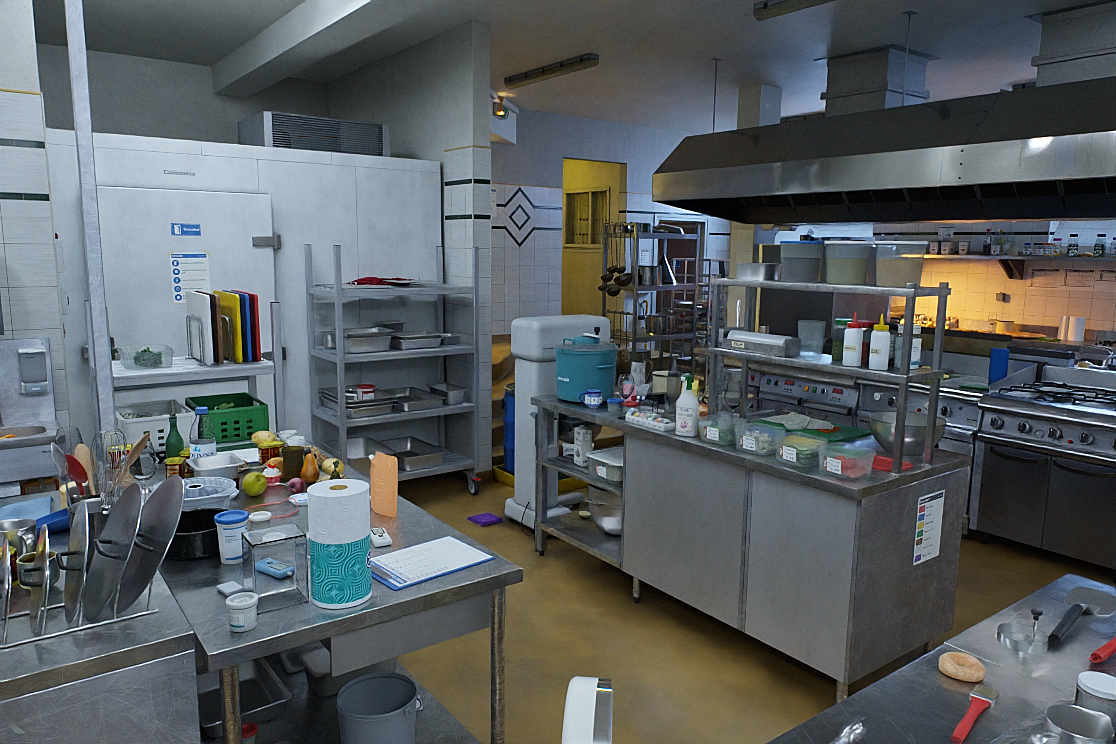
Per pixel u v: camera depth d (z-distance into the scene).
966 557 4.481
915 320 8.713
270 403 5.065
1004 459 4.473
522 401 4.699
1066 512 4.237
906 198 5.632
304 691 2.624
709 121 9.238
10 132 3.587
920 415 3.331
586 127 9.131
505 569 2.128
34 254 3.702
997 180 4.195
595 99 7.958
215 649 1.690
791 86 7.193
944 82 6.933
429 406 5.201
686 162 6.091
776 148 5.458
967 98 4.612
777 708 2.982
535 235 8.900
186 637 1.656
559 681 3.146
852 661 2.848
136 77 6.390
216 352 3.425
